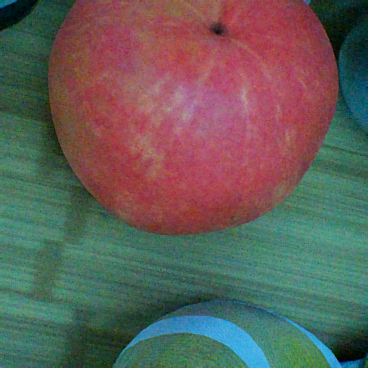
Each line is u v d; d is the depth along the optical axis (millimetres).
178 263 208
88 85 155
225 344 140
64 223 203
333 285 219
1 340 184
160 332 151
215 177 155
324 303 216
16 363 183
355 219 232
